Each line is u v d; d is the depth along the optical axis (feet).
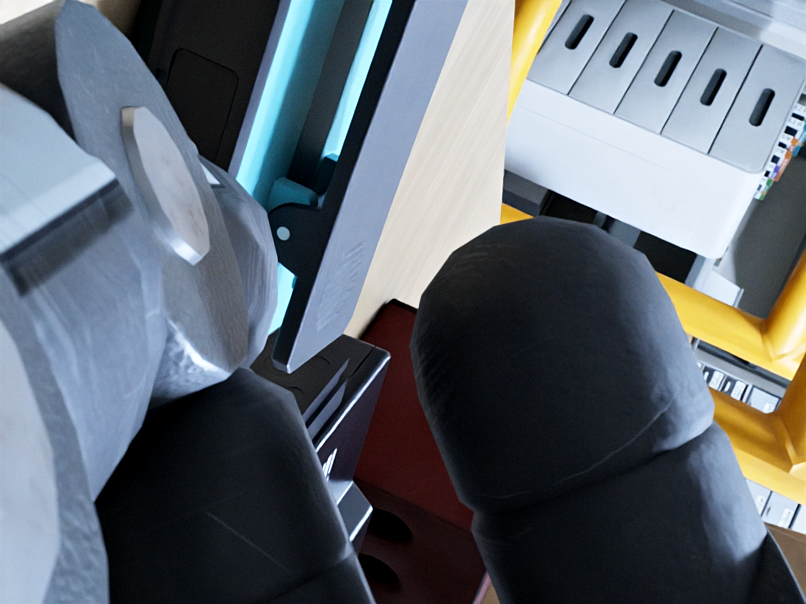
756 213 14.897
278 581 0.238
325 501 0.252
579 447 0.225
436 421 0.243
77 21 0.193
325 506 0.252
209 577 0.235
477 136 1.099
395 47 0.447
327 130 0.518
